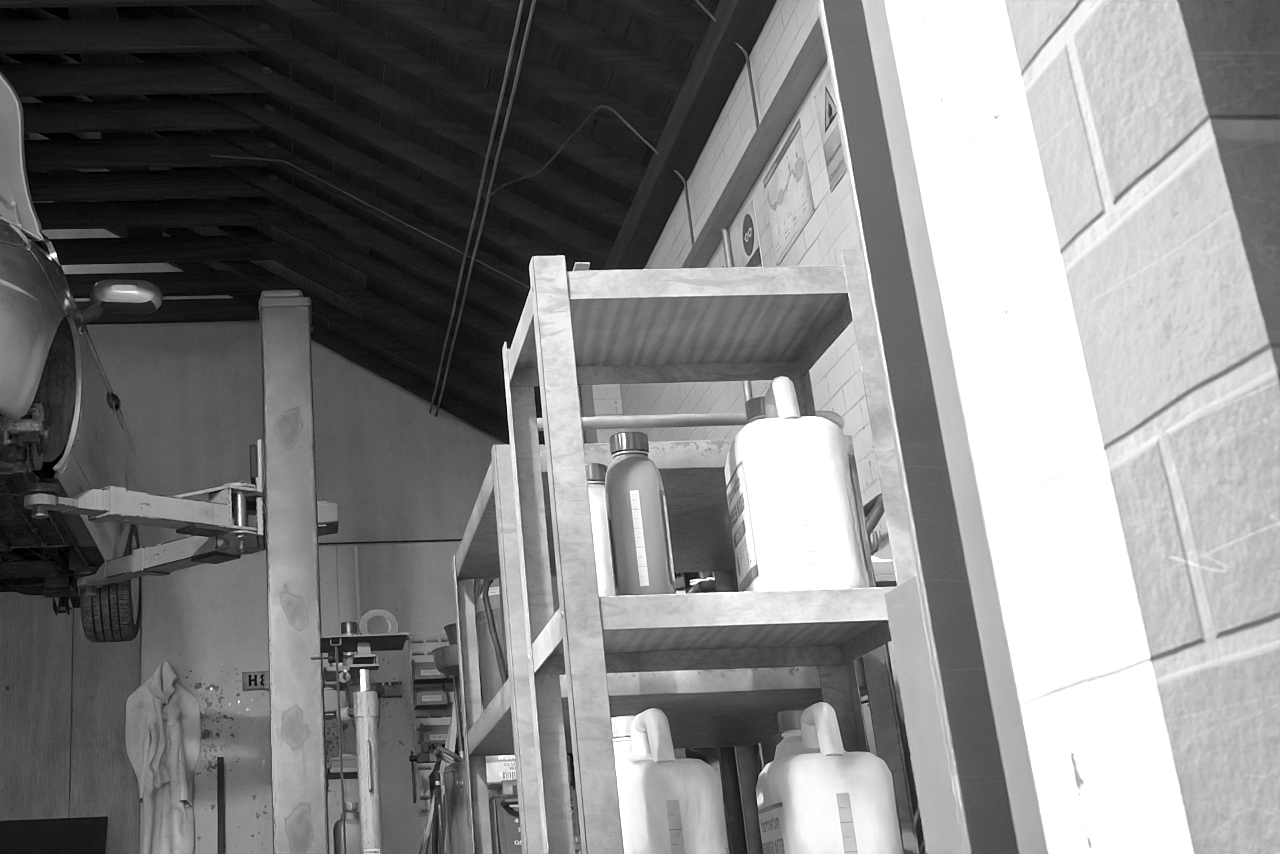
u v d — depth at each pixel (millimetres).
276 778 6447
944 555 766
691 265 5893
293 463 6930
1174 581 541
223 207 9050
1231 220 502
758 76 5190
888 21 781
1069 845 621
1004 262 662
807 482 2081
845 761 1976
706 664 2280
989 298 677
